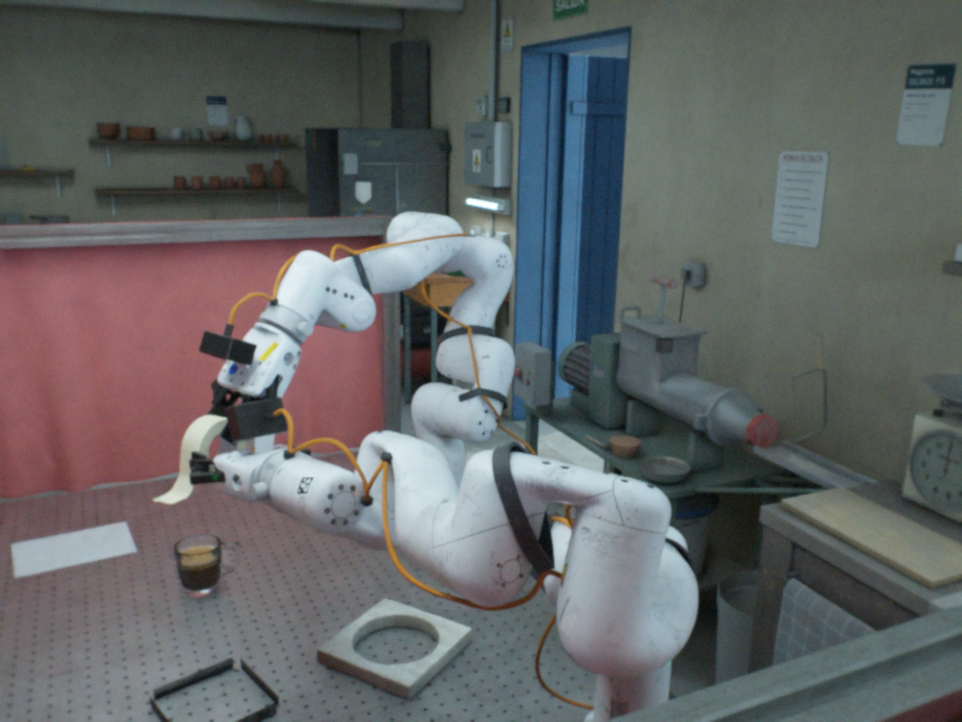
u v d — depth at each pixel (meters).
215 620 1.409
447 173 5.427
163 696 1.216
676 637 0.762
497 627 1.403
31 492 1.873
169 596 1.479
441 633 1.340
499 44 4.580
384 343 2.094
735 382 3.098
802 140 2.697
